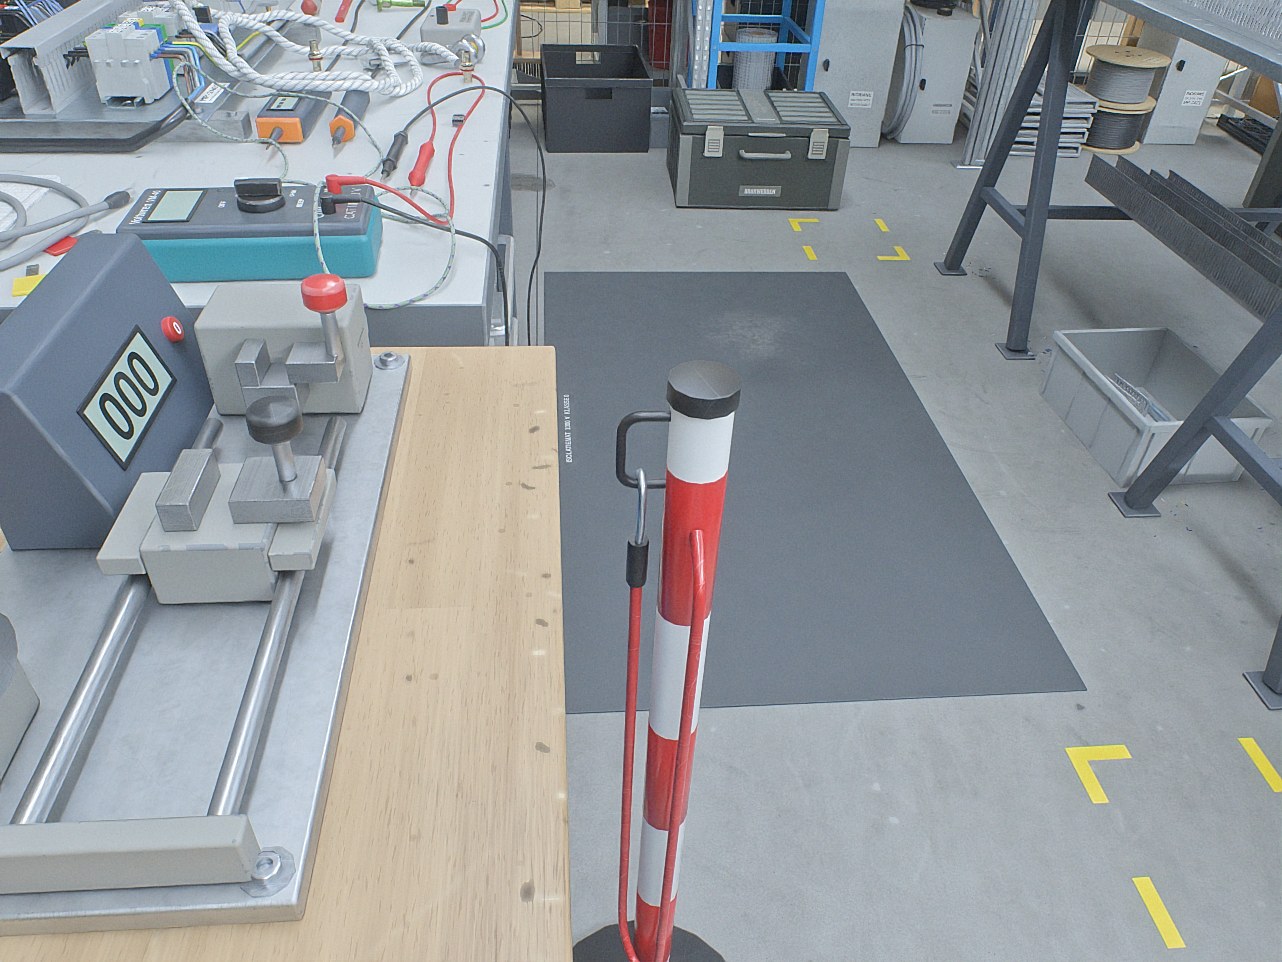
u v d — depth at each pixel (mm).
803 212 3207
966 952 1228
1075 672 1614
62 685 378
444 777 366
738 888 1286
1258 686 1599
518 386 590
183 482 403
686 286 2718
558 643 423
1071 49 2212
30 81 900
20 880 304
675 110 3202
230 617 411
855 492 1987
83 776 345
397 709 390
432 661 411
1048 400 2300
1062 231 3172
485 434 548
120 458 443
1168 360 2275
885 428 2181
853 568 1800
